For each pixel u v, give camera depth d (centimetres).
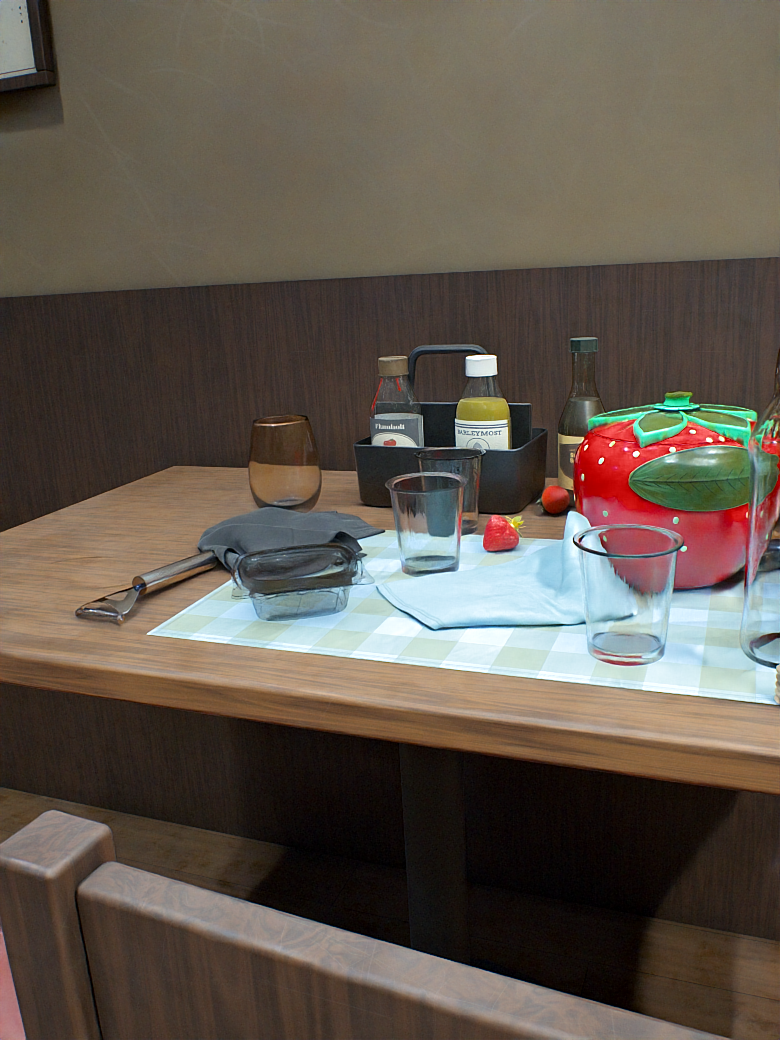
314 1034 29.7
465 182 130.0
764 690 64.8
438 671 71.1
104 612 86.1
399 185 133.6
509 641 75.7
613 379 128.4
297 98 135.6
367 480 119.6
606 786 145.8
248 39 135.8
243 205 143.3
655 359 125.6
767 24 111.4
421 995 27.4
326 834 169.4
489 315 132.3
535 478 118.3
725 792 138.7
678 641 73.8
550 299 128.5
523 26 121.6
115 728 181.8
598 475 82.0
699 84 115.9
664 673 68.3
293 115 136.5
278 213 141.6
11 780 197.6
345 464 147.3
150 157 147.0
